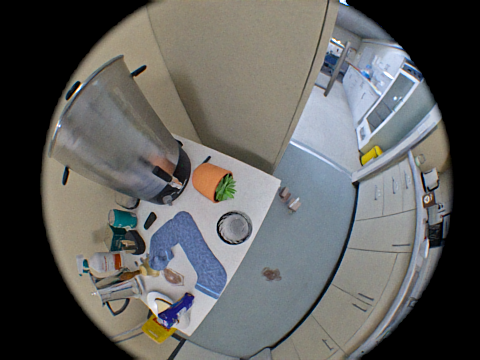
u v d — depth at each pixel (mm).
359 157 1228
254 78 221
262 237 997
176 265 288
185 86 312
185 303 200
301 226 1019
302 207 1074
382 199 596
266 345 503
